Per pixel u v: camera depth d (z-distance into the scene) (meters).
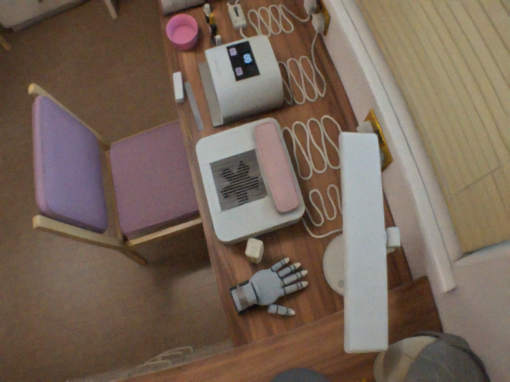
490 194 0.541
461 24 0.494
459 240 0.667
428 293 0.769
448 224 0.686
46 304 1.636
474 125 0.541
